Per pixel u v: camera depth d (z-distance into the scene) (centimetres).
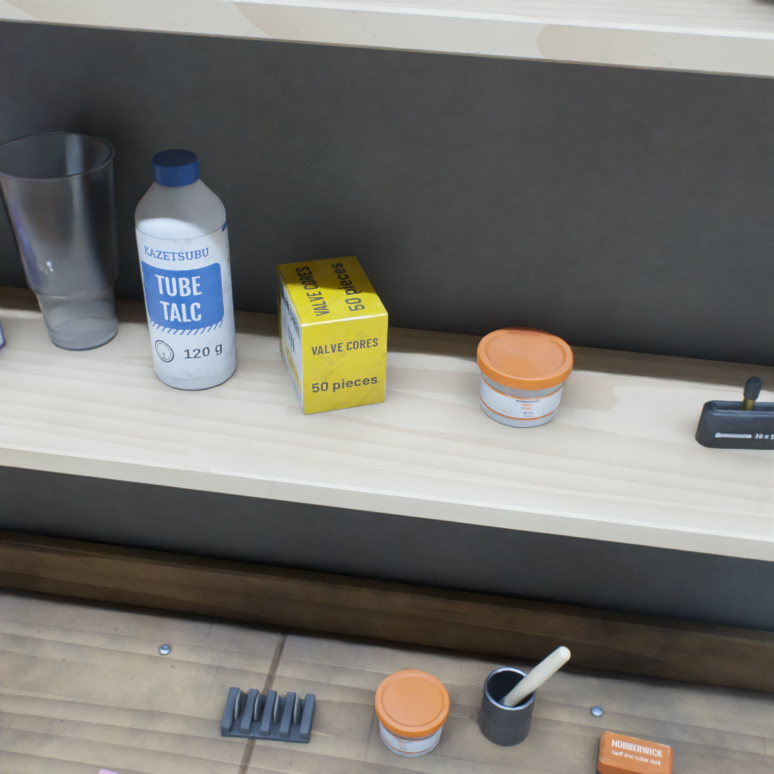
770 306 74.2
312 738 90.2
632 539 63.0
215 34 48.2
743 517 62.8
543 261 74.9
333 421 69.6
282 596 97.8
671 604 93.6
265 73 69.7
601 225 72.5
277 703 89.8
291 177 74.0
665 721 92.7
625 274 74.5
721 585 91.2
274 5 47.0
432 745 88.8
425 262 76.4
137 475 66.3
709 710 93.9
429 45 47.0
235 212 76.4
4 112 74.4
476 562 94.2
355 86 69.2
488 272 76.1
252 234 77.3
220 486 65.7
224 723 89.5
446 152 71.0
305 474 65.0
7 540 99.6
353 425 69.3
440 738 90.6
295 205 75.3
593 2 48.0
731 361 77.4
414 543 94.0
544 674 85.9
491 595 95.5
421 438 68.4
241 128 72.3
